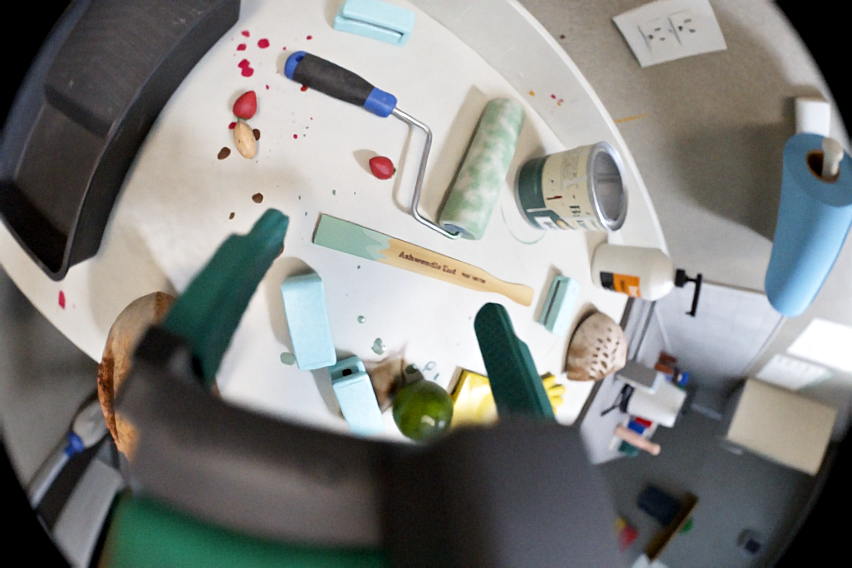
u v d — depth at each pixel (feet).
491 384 0.380
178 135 0.510
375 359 0.929
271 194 0.696
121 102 0.307
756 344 1.200
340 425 0.907
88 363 1.183
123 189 0.444
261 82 0.596
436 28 0.797
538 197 0.968
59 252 0.271
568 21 0.567
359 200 0.819
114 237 0.454
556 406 1.473
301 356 0.705
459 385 1.072
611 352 1.299
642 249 1.161
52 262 0.231
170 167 0.522
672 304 1.955
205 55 0.469
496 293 1.120
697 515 2.787
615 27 0.475
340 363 0.844
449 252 0.990
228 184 0.629
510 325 0.415
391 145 0.829
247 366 0.733
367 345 0.908
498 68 0.931
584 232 1.360
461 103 0.909
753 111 0.290
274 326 0.761
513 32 0.703
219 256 0.203
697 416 4.556
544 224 1.055
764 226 0.573
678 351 2.915
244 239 0.235
